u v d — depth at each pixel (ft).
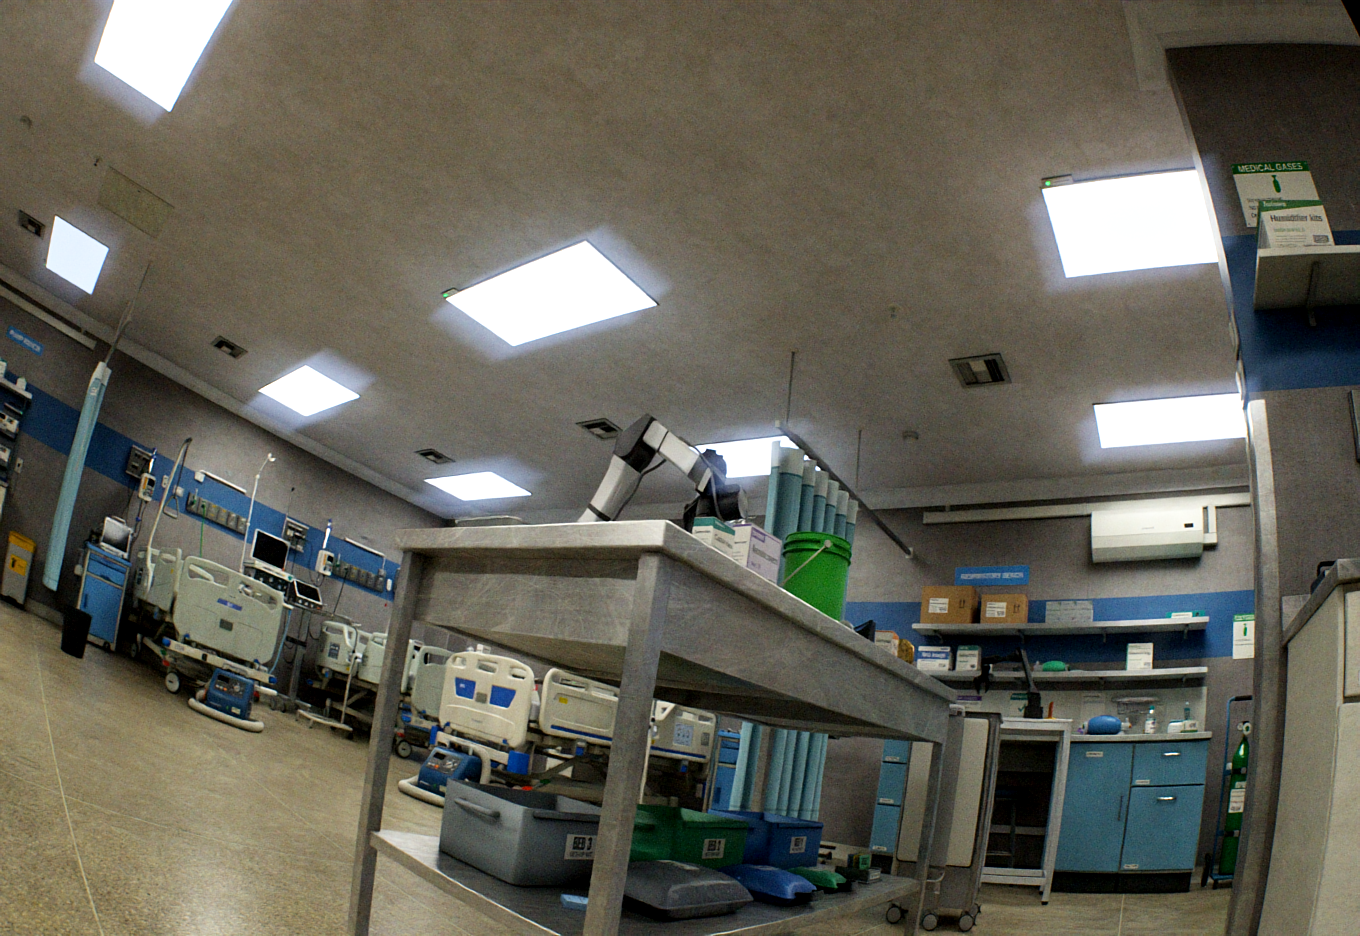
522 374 17.190
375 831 4.835
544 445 21.251
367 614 26.939
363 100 9.342
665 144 9.603
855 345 13.341
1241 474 13.292
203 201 11.905
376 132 9.998
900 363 13.543
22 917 2.220
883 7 6.777
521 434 20.784
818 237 10.786
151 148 10.286
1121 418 13.093
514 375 17.314
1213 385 11.004
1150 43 5.659
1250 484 4.527
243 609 15.933
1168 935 7.181
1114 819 11.910
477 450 22.746
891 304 11.895
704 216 10.899
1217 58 4.957
